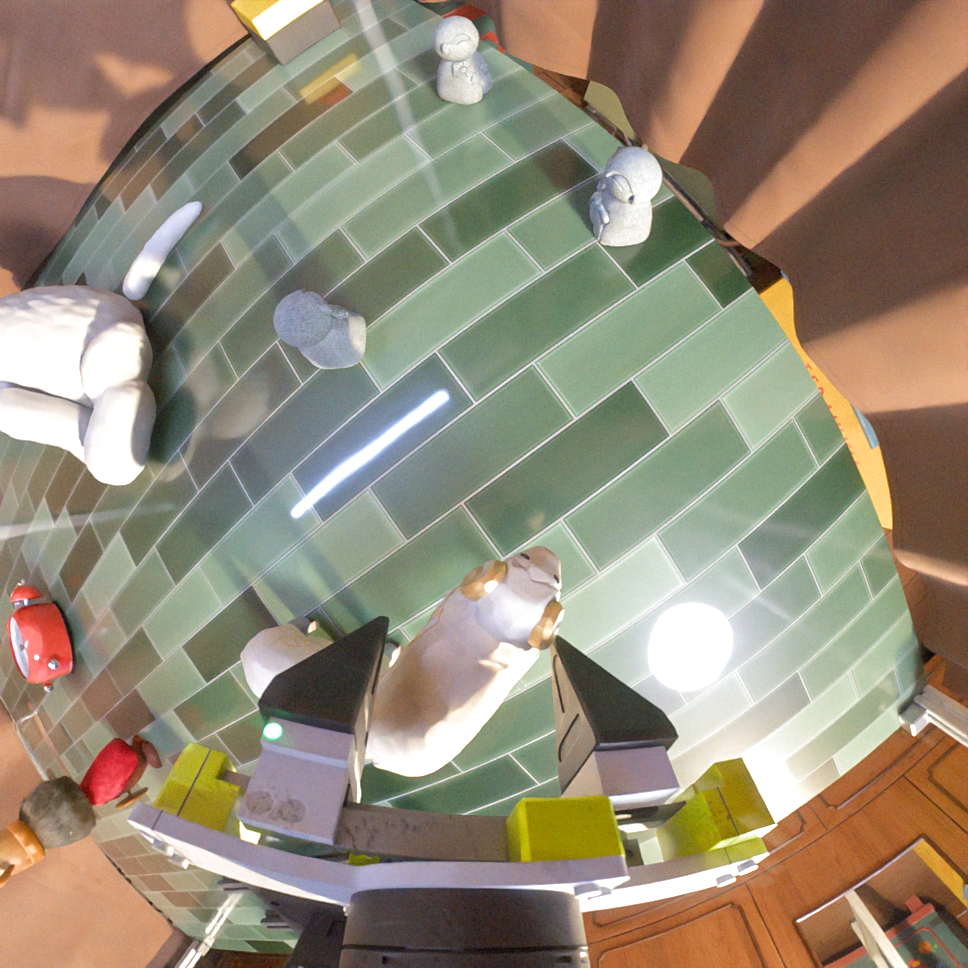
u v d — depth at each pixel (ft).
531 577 0.422
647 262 0.662
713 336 0.655
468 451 0.720
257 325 0.759
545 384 0.698
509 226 0.688
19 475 0.929
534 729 0.734
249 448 0.774
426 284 0.713
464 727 0.397
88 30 0.441
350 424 0.743
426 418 0.726
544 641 0.390
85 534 0.874
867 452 1.740
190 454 0.797
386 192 0.712
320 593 0.770
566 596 0.713
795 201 0.446
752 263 2.556
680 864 0.201
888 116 0.226
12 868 0.339
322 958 0.575
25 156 0.564
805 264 0.557
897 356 0.424
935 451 0.464
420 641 0.453
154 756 0.880
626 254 0.666
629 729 0.298
